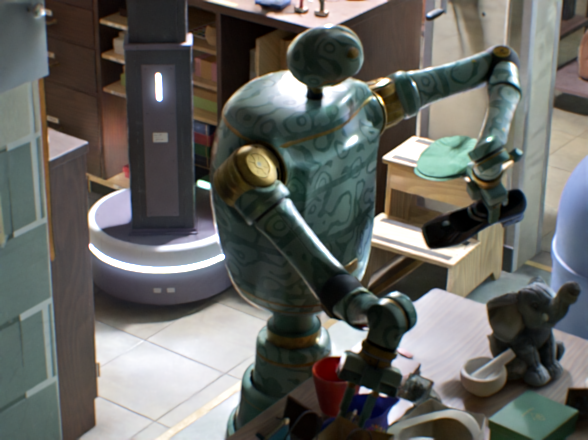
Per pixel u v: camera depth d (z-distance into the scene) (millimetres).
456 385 3476
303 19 5130
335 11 5205
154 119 5073
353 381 2880
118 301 5337
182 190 5192
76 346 4497
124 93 5744
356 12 5198
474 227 3648
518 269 5575
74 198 4315
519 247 5548
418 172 5221
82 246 4398
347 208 3416
